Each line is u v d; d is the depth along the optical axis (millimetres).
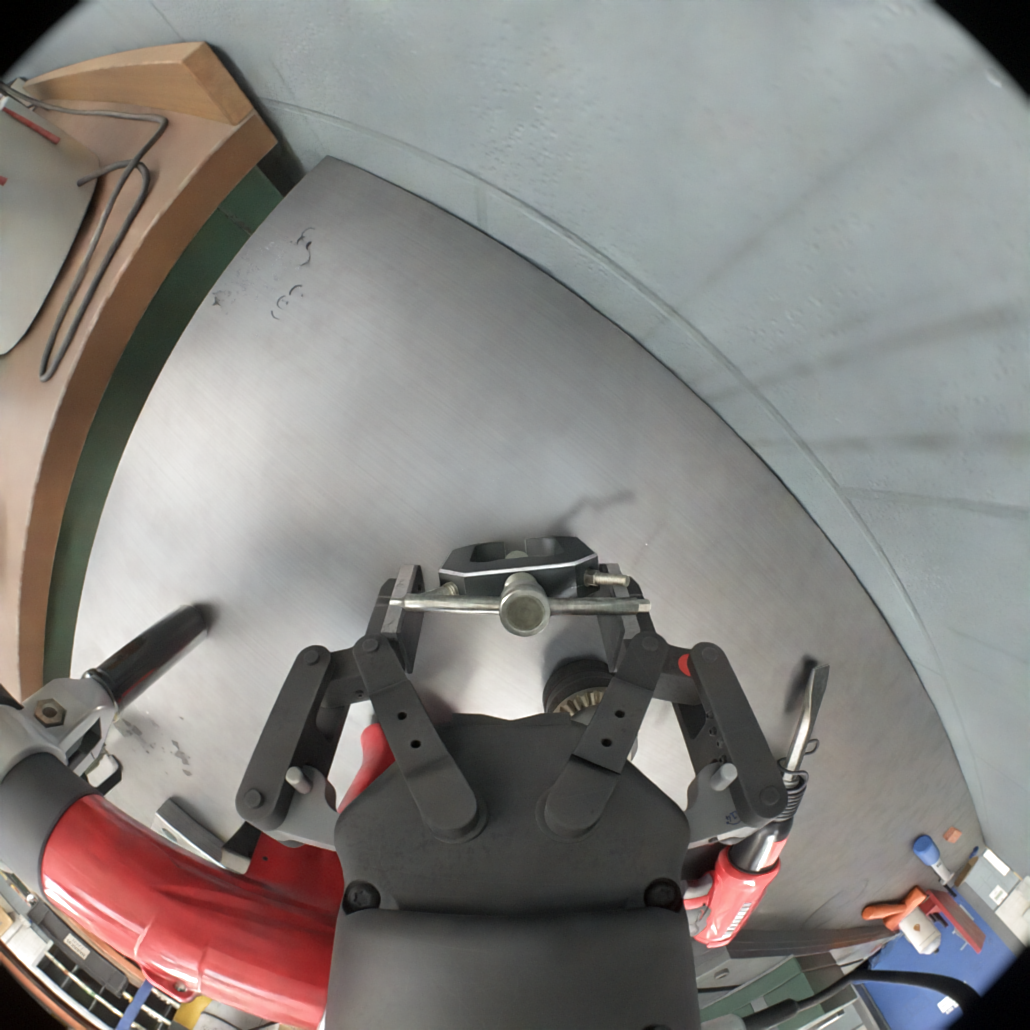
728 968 214
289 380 193
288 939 62
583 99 73
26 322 126
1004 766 134
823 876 257
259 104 135
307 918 74
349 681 114
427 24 60
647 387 196
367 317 190
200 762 223
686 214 96
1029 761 89
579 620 210
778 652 215
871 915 264
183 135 130
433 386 195
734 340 137
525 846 70
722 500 203
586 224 134
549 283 189
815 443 149
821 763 230
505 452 199
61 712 81
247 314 187
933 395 73
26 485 156
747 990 214
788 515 205
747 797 73
